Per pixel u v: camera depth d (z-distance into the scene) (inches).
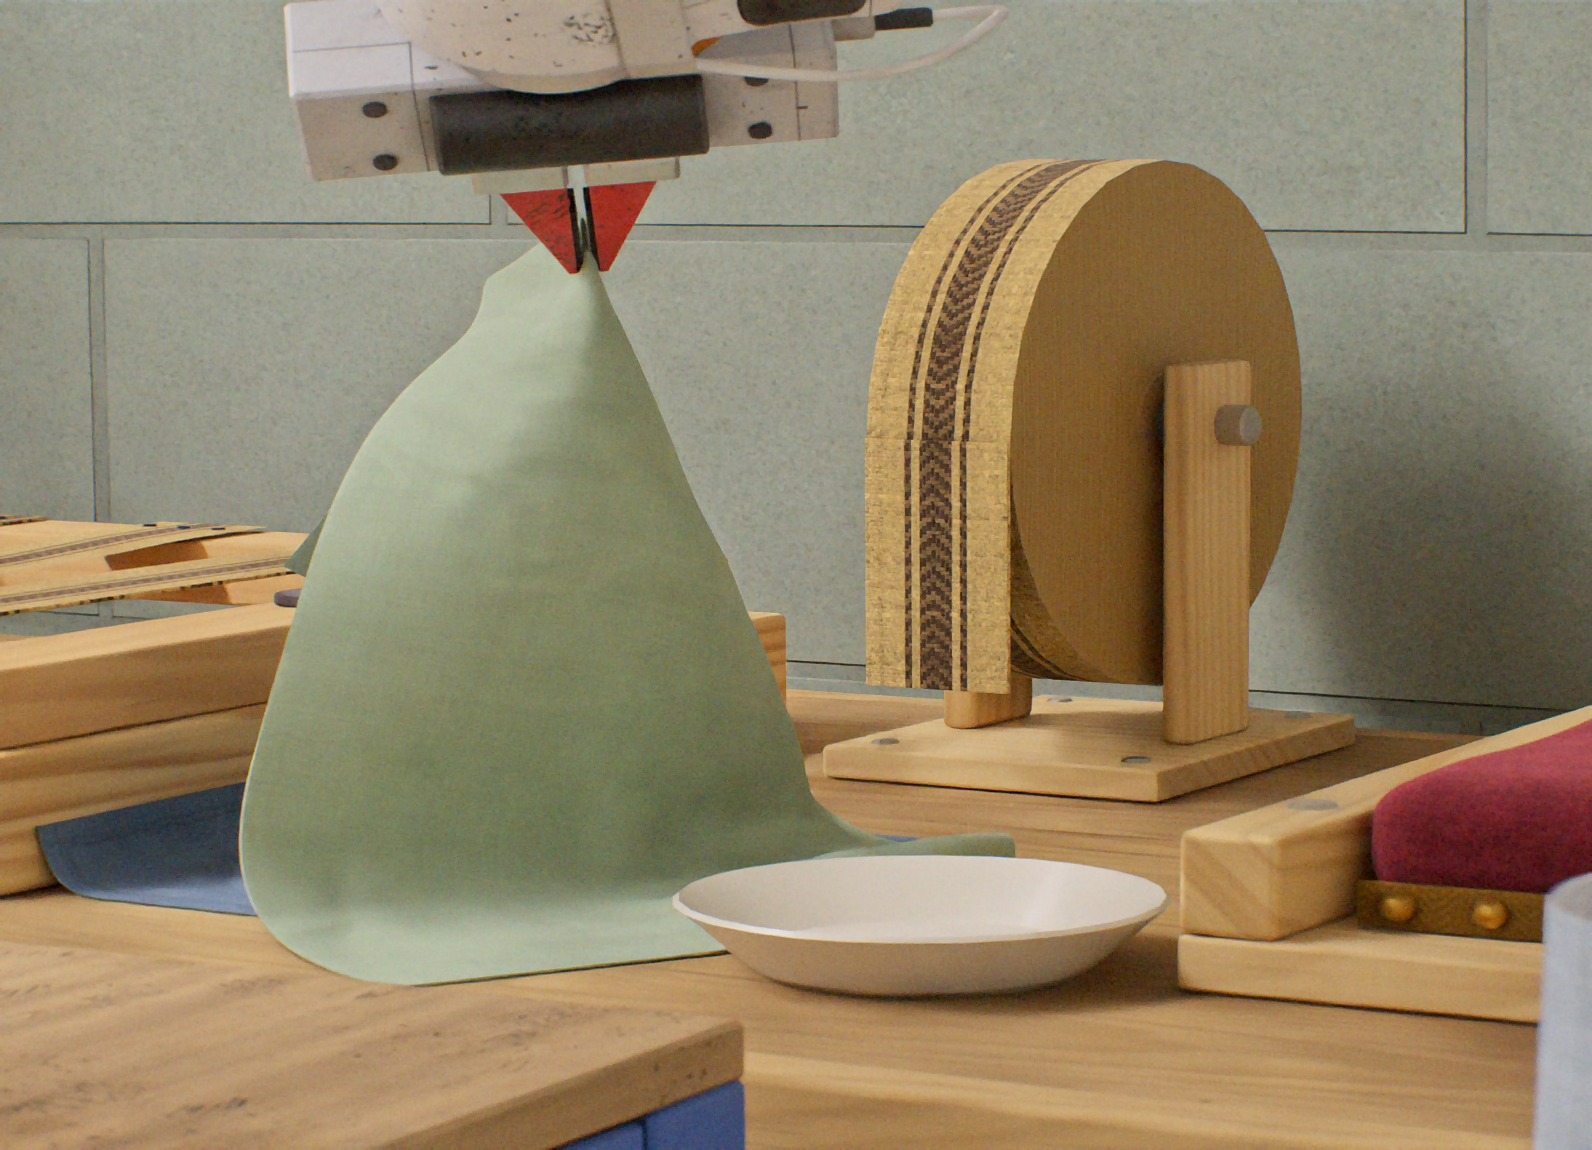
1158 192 56.61
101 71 72.36
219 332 71.82
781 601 67.08
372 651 46.65
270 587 62.71
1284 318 60.11
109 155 72.50
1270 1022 41.38
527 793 48.10
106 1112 33.21
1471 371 60.91
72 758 49.06
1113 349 55.88
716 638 48.93
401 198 69.63
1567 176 59.79
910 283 54.89
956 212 55.60
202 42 71.22
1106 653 56.29
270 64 70.58
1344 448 62.04
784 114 44.66
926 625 54.56
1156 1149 37.30
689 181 66.89
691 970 44.19
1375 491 61.89
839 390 66.07
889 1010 42.12
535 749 47.89
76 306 73.28
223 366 71.87
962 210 55.59
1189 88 62.48
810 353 66.23
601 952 44.77
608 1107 34.88
